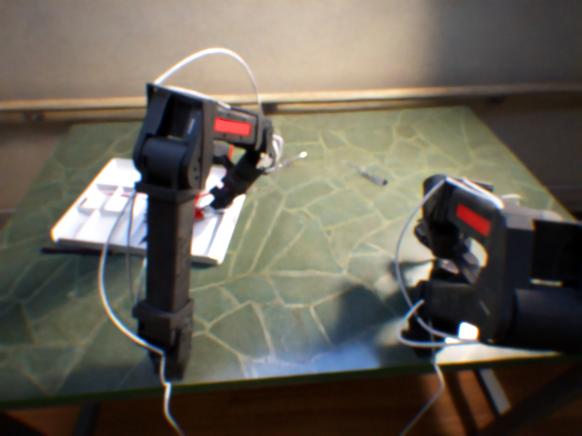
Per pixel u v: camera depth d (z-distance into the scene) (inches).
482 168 39.59
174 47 47.23
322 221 33.93
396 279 29.14
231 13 44.72
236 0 43.73
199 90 51.63
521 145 62.05
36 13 43.64
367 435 49.58
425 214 24.07
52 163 40.87
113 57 47.73
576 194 70.34
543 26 48.06
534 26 47.99
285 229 33.23
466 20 46.91
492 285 12.78
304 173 39.23
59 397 23.18
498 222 12.89
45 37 45.59
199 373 23.89
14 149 57.01
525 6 46.16
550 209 34.86
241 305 27.53
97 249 31.68
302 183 38.00
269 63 49.41
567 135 61.09
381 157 41.25
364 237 32.44
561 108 57.24
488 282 13.10
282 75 50.72
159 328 20.96
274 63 49.44
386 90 50.76
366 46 48.51
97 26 44.98
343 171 39.43
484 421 50.76
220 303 27.67
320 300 27.79
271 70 50.12
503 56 50.63
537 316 11.85
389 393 53.44
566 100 56.26
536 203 35.48
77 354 24.91
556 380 34.63
